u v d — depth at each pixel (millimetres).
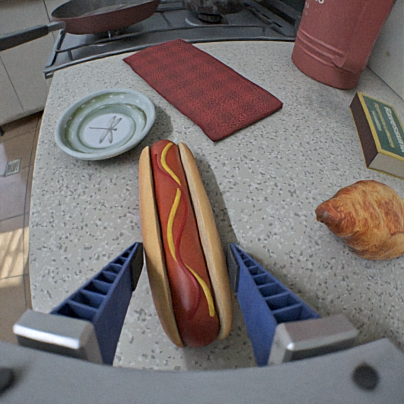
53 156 217
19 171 1248
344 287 164
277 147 236
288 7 466
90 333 61
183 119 250
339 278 168
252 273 122
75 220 183
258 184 211
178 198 162
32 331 54
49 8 895
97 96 237
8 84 1113
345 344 60
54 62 390
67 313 78
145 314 150
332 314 153
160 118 249
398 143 221
